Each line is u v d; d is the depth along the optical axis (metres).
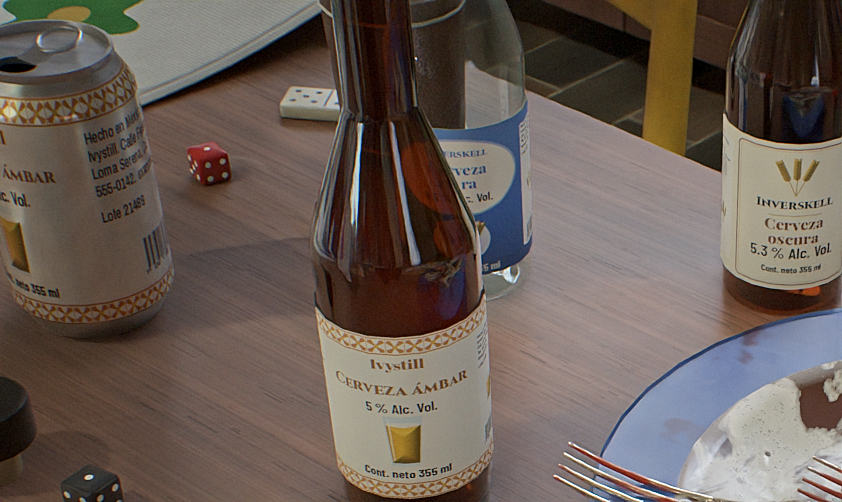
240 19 1.020
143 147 0.749
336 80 0.896
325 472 0.707
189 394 0.746
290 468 0.708
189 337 0.781
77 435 0.720
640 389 0.763
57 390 0.745
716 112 2.705
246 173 0.903
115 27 1.019
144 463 0.707
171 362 0.765
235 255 0.838
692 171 0.927
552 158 0.932
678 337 0.797
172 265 0.792
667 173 0.924
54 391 0.744
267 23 1.014
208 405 0.741
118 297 0.763
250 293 0.812
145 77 0.975
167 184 0.890
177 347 0.774
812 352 0.701
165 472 0.703
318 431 0.729
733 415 0.666
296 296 0.812
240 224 0.862
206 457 0.712
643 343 0.792
